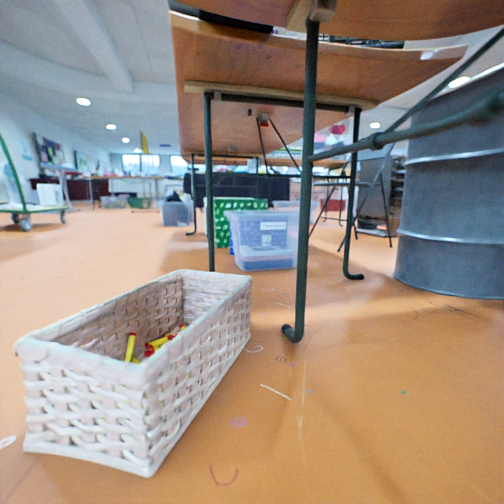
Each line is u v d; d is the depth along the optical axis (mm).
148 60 5347
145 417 357
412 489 375
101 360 348
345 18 595
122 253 1773
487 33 4763
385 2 576
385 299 1029
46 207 3113
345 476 377
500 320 865
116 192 8462
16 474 412
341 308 944
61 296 1024
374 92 983
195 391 470
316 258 1683
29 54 5866
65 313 879
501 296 1038
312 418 476
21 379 578
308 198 597
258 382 569
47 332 428
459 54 812
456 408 505
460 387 557
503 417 506
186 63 780
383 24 626
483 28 727
